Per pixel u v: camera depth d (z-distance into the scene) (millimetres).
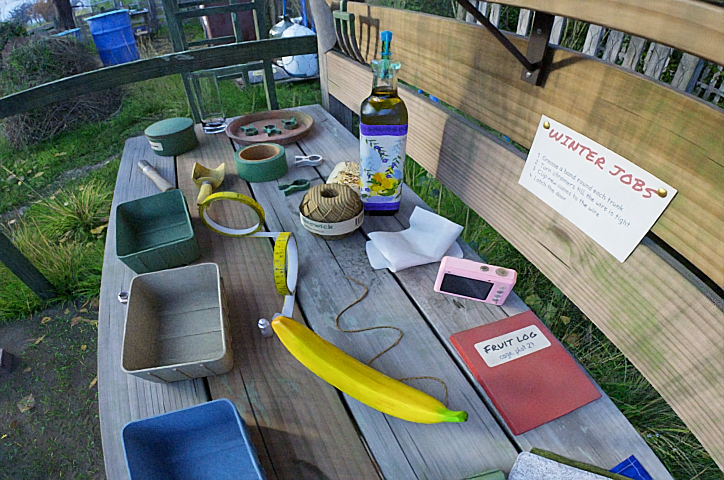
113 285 475
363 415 344
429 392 361
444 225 493
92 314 1351
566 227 351
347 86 751
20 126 2487
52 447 923
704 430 237
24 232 1612
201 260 511
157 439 310
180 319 430
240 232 546
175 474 290
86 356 1202
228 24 3549
